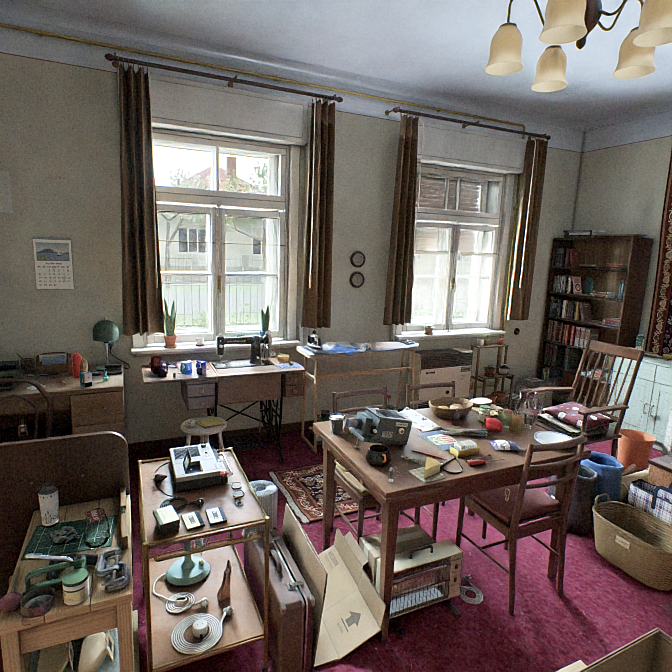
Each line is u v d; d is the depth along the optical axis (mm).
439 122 4430
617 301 4629
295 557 2152
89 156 3312
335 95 3749
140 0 2872
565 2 1361
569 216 5347
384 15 2939
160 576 2112
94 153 3321
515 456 2236
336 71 3886
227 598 2012
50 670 1666
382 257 4434
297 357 4253
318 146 3718
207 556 2276
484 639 2102
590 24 1562
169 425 3882
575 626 2196
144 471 2080
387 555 1981
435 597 2253
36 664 1737
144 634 2060
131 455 3765
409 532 2474
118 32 3245
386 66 3753
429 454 2206
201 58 3496
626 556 2558
